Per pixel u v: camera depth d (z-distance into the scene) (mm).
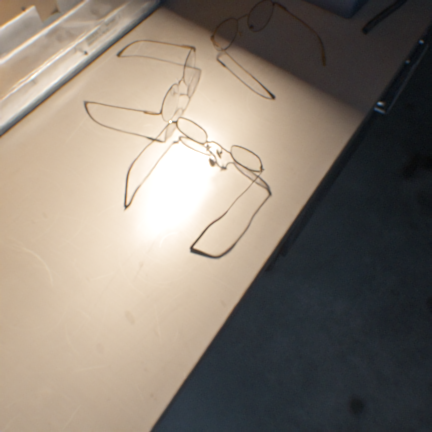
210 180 435
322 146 458
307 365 1158
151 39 565
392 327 1211
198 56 544
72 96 507
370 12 590
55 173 443
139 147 461
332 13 590
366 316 1230
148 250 392
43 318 358
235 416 1092
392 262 1323
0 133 467
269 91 489
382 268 1312
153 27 579
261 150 456
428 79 1780
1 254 392
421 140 1596
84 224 408
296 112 486
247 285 371
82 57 524
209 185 431
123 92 509
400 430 1069
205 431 1074
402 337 1195
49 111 493
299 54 543
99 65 537
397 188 1477
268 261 395
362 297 1262
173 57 544
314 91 505
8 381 331
